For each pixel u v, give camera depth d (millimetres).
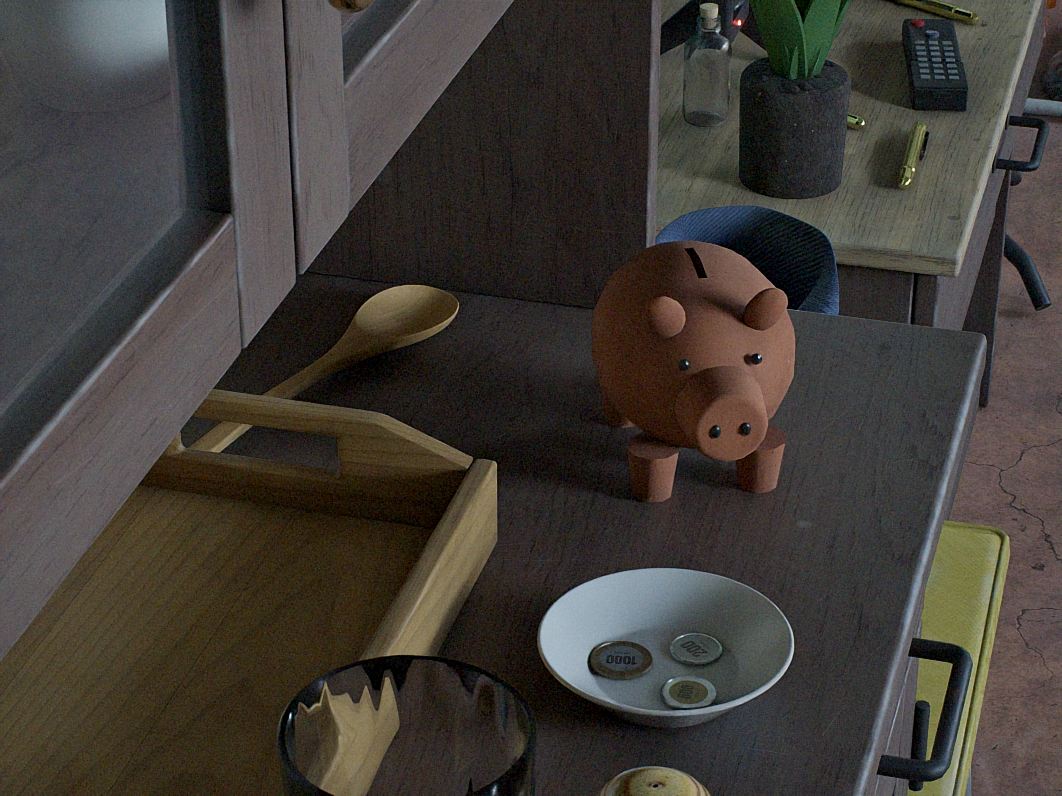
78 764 1081
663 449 1264
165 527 1236
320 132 807
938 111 2251
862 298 2064
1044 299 3245
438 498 1226
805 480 1290
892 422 1338
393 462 1223
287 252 792
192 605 1180
